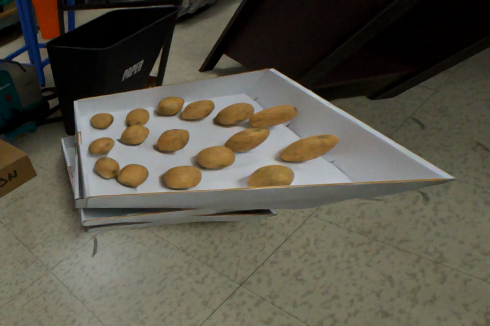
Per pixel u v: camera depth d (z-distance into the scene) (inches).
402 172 8.05
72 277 17.52
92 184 12.86
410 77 19.09
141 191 11.75
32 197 24.01
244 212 15.51
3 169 20.64
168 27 16.89
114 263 17.44
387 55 20.23
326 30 17.70
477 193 14.77
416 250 13.64
